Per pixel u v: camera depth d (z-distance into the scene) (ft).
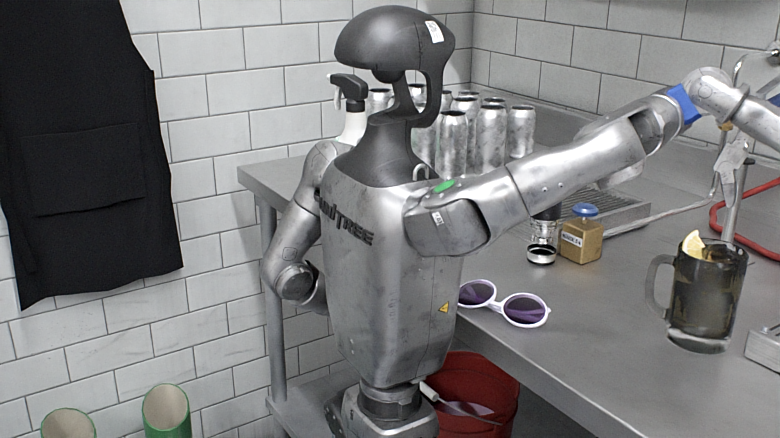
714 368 2.902
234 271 6.083
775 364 2.863
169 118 5.362
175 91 5.323
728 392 2.749
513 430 5.778
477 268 3.768
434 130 5.082
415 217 2.634
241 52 5.512
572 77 5.787
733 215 3.738
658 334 3.149
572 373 2.864
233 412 6.540
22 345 5.284
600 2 5.405
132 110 5.019
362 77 6.185
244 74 5.581
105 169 5.008
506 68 6.416
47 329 5.350
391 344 2.899
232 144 5.709
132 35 5.031
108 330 5.620
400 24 2.635
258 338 6.437
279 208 4.881
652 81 5.160
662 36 5.017
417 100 5.704
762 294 3.507
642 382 2.809
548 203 2.546
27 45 4.535
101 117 4.923
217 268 5.984
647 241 4.112
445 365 5.438
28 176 4.776
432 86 2.753
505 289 3.544
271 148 5.913
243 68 5.561
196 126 5.498
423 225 2.625
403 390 3.256
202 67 5.380
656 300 3.444
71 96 4.740
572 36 5.701
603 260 3.868
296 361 6.761
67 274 5.119
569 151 2.513
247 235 6.044
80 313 5.452
